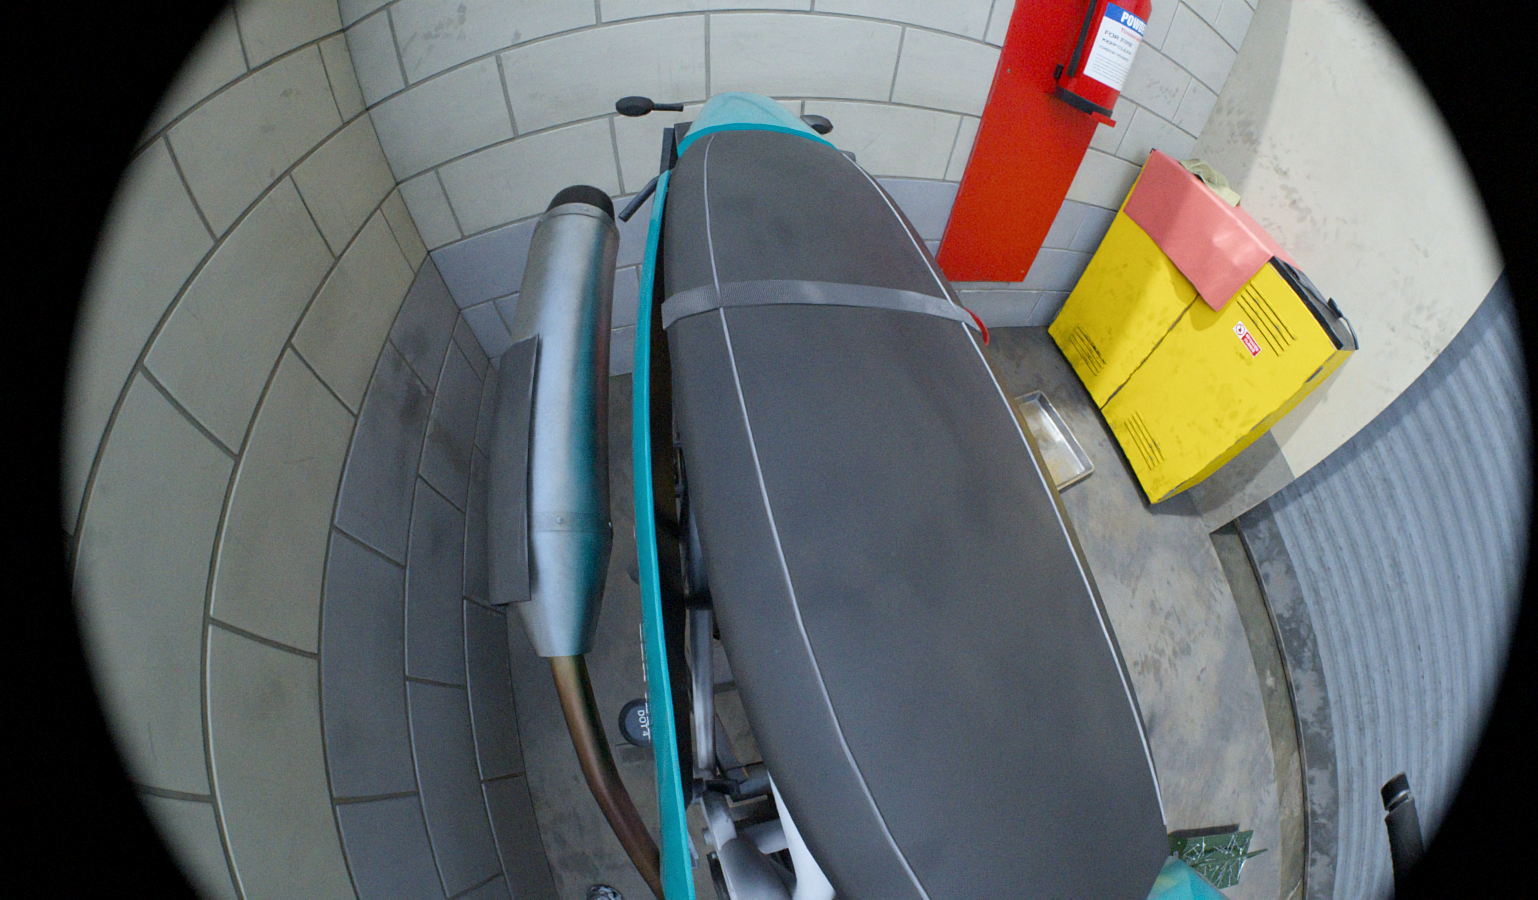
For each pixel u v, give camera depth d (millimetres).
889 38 614
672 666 314
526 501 259
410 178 567
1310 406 725
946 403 240
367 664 421
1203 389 906
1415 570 382
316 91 228
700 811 776
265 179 205
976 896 103
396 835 312
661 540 326
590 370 320
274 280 282
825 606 169
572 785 766
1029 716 154
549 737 815
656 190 365
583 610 277
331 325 428
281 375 322
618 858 692
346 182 395
